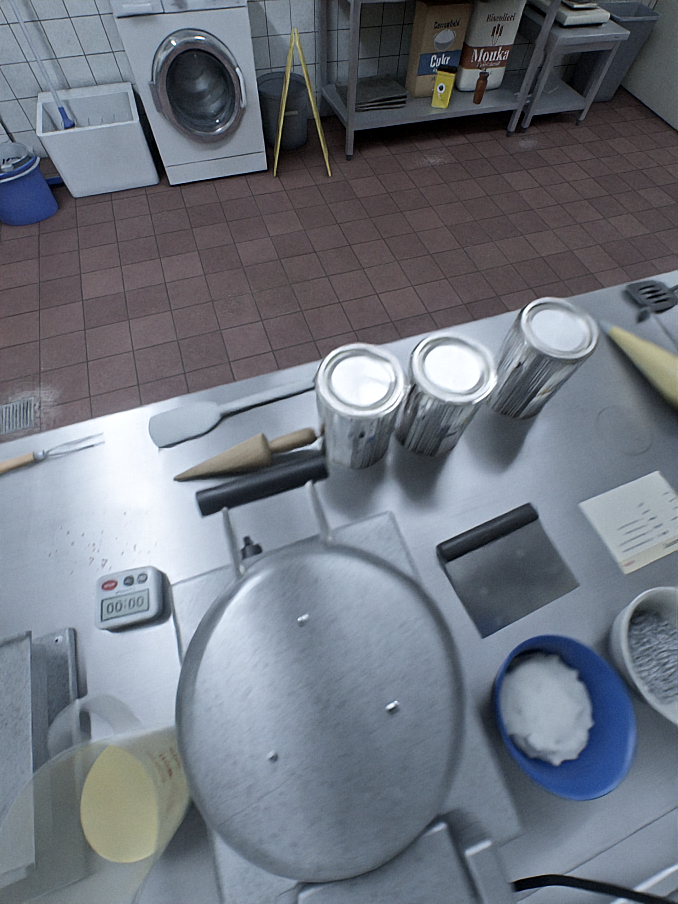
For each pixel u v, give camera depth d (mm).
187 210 2211
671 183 2541
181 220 2168
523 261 2118
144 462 549
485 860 255
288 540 507
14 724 357
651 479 564
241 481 347
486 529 500
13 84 2090
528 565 497
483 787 323
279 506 527
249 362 1734
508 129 2692
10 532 497
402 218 2246
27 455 530
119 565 485
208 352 1752
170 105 1941
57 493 523
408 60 2620
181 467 547
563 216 2318
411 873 251
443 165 2520
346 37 2407
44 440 558
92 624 453
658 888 323
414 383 459
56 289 1896
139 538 501
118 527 506
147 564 486
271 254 2064
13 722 358
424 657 286
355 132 2668
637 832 383
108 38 2069
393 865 252
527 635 465
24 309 1831
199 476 531
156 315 1841
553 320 509
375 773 253
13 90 2110
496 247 2160
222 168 2306
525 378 525
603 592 491
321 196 2315
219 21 1771
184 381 1676
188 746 258
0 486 525
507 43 2399
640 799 397
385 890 247
